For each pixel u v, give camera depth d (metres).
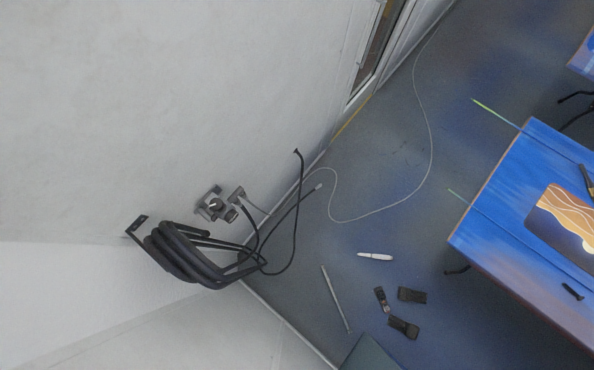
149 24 0.339
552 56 2.303
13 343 0.382
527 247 1.137
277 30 0.564
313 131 1.387
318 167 2.030
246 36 0.498
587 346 1.045
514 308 1.773
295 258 1.853
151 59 0.372
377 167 2.031
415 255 1.860
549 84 2.229
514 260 1.123
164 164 0.551
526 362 1.693
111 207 0.506
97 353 0.496
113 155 0.429
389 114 2.152
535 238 1.147
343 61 1.044
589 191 1.193
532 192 1.201
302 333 1.729
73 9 0.271
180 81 0.440
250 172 1.014
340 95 1.353
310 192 1.961
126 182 0.494
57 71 0.294
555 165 1.235
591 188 1.190
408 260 1.851
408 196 1.962
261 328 1.282
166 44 0.376
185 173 0.641
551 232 1.152
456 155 2.060
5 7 0.234
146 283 0.710
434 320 1.751
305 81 0.868
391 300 1.782
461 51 2.318
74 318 0.481
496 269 1.113
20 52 0.261
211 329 0.896
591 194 1.187
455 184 1.998
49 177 0.367
